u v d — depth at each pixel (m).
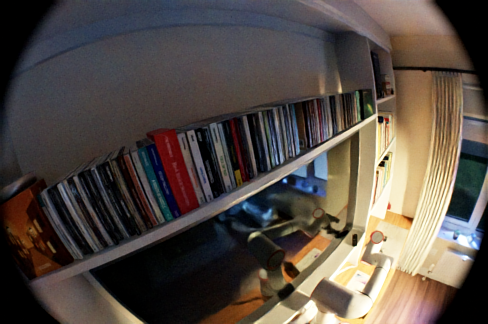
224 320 0.499
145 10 0.292
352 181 0.846
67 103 0.261
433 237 1.013
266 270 0.561
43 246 0.145
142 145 0.248
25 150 0.207
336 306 0.463
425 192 1.096
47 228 0.152
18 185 0.126
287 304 0.717
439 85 0.726
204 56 0.430
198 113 0.454
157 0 0.271
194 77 0.428
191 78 0.424
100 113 0.316
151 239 0.250
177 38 0.377
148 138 0.330
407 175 1.278
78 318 0.183
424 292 0.971
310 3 0.360
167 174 0.259
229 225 0.434
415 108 1.041
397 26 0.667
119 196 0.219
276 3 0.405
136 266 0.310
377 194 1.062
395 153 1.339
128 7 0.250
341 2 0.423
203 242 0.399
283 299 0.698
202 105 0.456
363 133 0.838
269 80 0.566
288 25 0.550
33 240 0.133
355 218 1.041
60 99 0.248
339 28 0.635
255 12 0.459
